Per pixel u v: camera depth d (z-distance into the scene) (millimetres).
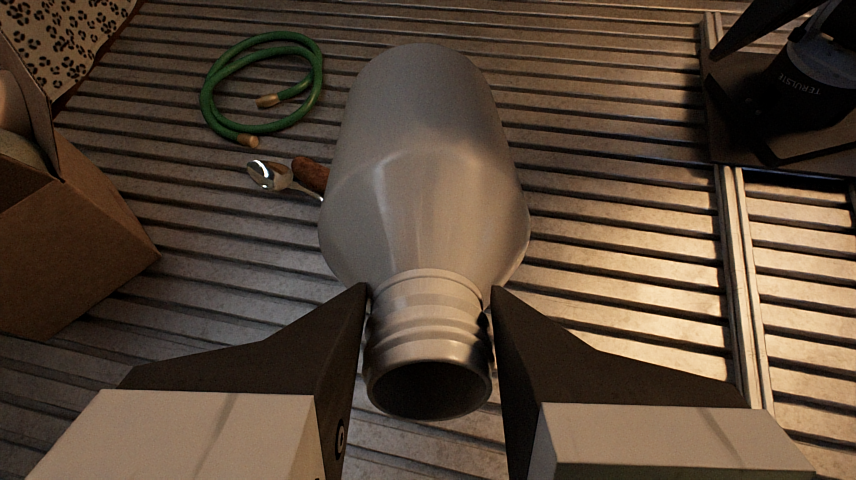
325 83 653
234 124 611
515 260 156
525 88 616
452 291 126
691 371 424
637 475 66
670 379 84
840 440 388
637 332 446
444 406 132
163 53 718
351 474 407
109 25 743
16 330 458
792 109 484
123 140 632
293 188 543
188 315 495
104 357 493
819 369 423
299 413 73
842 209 503
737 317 428
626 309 458
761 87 511
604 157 561
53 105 801
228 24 739
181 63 701
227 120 616
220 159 600
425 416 131
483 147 150
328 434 88
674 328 444
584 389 81
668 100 583
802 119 486
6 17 595
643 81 603
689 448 68
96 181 506
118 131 644
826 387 408
